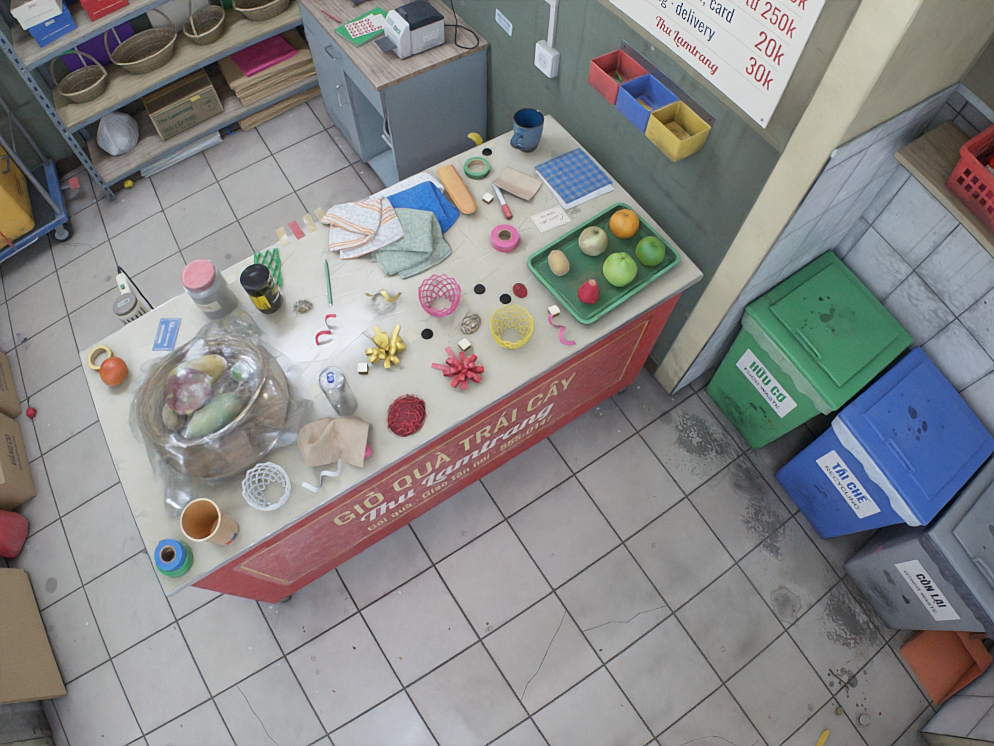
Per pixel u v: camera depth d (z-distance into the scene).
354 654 1.921
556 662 1.921
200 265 1.401
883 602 1.896
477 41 2.068
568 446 2.237
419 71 2.010
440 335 1.496
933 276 1.641
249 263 1.583
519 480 2.182
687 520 2.124
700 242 1.680
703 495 2.162
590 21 1.559
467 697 1.871
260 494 1.323
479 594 2.013
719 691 1.876
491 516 2.126
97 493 2.124
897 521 1.627
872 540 2.016
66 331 2.418
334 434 1.347
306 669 1.895
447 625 1.968
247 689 1.859
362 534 1.785
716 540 2.093
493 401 1.426
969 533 1.466
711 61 1.272
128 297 1.531
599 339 1.510
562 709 1.858
